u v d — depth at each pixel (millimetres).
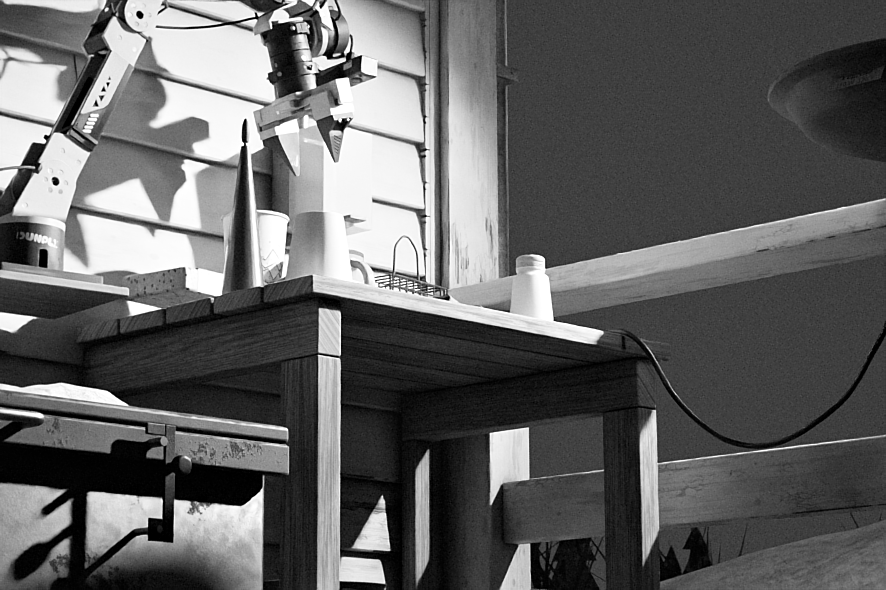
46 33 3029
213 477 2458
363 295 2718
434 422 3339
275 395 3238
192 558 2421
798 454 3005
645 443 3071
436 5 3579
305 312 2693
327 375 2674
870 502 2916
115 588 2344
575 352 3055
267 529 3176
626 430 3081
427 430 3347
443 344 2992
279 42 3094
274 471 2492
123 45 2920
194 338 2832
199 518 2436
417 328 2882
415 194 3488
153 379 2878
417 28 3552
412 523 3342
